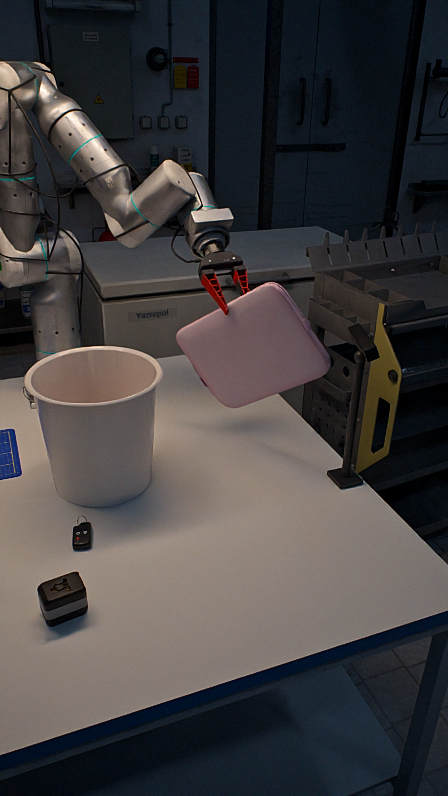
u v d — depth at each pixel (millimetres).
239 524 1260
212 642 1000
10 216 1464
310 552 1191
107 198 1419
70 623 1029
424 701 1229
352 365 1948
